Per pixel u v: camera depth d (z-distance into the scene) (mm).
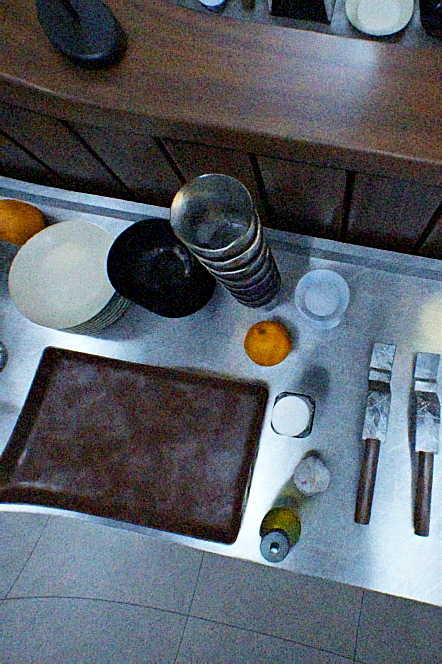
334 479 533
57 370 565
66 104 390
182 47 394
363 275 600
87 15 383
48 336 582
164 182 537
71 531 1343
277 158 425
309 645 1260
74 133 464
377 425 524
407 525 519
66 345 579
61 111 404
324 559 511
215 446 540
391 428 548
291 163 429
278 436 547
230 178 329
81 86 384
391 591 501
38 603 1305
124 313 570
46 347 556
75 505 512
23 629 1295
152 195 588
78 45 377
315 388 561
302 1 870
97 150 487
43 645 1285
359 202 479
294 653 1256
